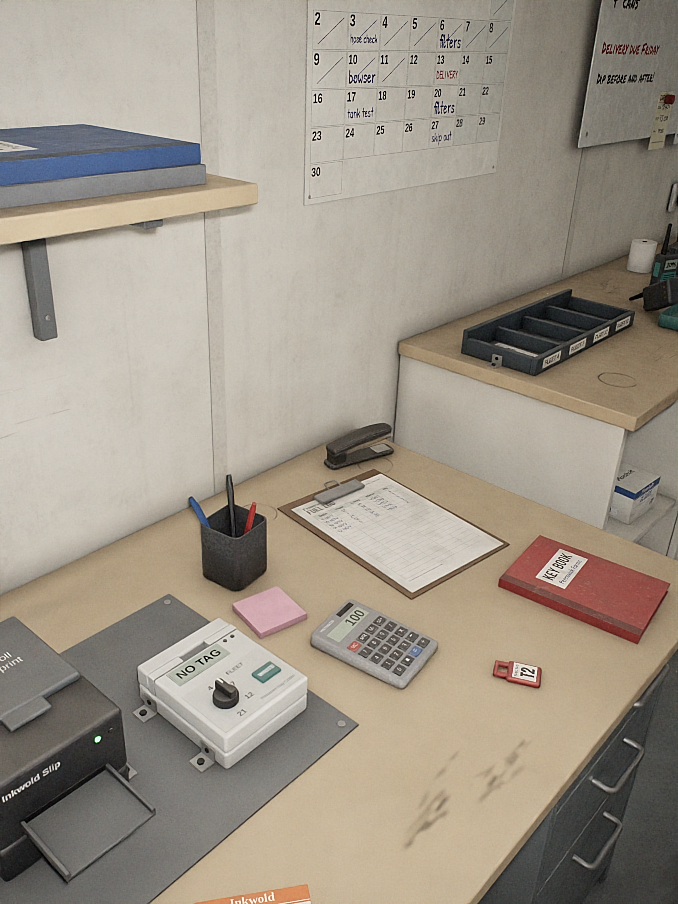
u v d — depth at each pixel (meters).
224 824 0.839
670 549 1.971
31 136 0.855
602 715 0.998
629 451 1.957
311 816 0.855
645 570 1.275
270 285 1.368
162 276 1.194
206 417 1.358
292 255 1.383
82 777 0.799
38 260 1.013
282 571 1.237
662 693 2.073
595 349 1.700
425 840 0.835
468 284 1.840
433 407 1.707
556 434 1.529
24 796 0.748
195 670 0.962
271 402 1.469
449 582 1.228
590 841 1.356
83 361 1.140
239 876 0.792
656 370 1.605
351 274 1.518
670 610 1.188
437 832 0.844
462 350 1.645
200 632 1.023
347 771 0.909
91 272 1.103
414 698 1.012
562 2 1.745
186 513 1.372
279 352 1.440
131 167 0.802
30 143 0.808
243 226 1.279
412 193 1.575
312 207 1.381
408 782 0.898
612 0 1.848
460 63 1.549
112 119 1.051
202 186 0.856
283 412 1.503
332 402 1.606
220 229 1.246
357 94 1.369
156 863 0.797
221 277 1.278
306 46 1.253
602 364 1.623
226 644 1.005
